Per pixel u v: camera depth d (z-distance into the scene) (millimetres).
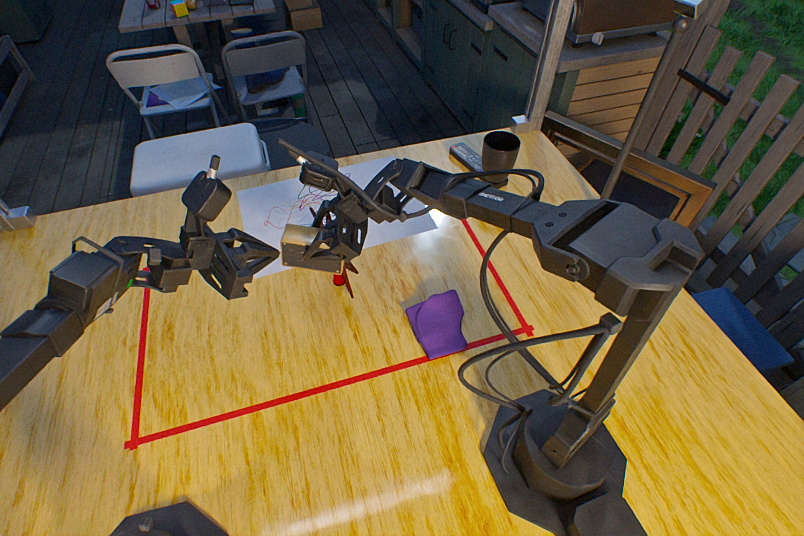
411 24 3713
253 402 740
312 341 818
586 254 369
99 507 634
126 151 2750
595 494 636
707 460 674
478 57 2395
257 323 844
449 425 714
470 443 695
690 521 620
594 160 1938
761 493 643
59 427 711
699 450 684
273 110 2969
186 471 667
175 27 2404
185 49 1974
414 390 754
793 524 616
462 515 628
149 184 1191
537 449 609
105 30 4048
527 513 621
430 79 3152
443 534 612
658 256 361
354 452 687
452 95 2851
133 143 2808
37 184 2542
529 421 635
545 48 1094
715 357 791
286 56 2111
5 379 333
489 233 999
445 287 899
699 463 671
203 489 651
